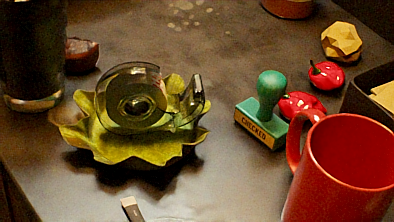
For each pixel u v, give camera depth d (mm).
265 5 736
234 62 655
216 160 544
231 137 568
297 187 452
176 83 592
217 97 609
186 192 512
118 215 486
